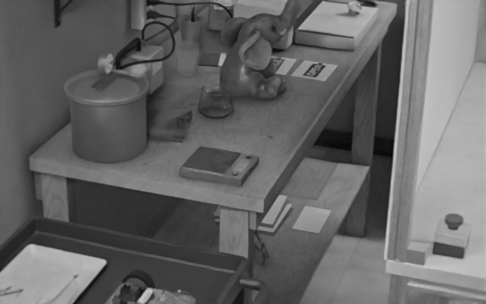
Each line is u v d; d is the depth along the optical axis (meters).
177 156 2.611
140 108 2.560
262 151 2.645
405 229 2.238
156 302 2.135
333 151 4.715
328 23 3.383
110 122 2.522
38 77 2.600
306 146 2.740
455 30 2.772
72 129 2.590
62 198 2.632
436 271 2.254
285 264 3.311
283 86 2.958
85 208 2.986
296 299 3.140
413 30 2.057
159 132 2.698
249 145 2.674
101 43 2.914
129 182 2.526
